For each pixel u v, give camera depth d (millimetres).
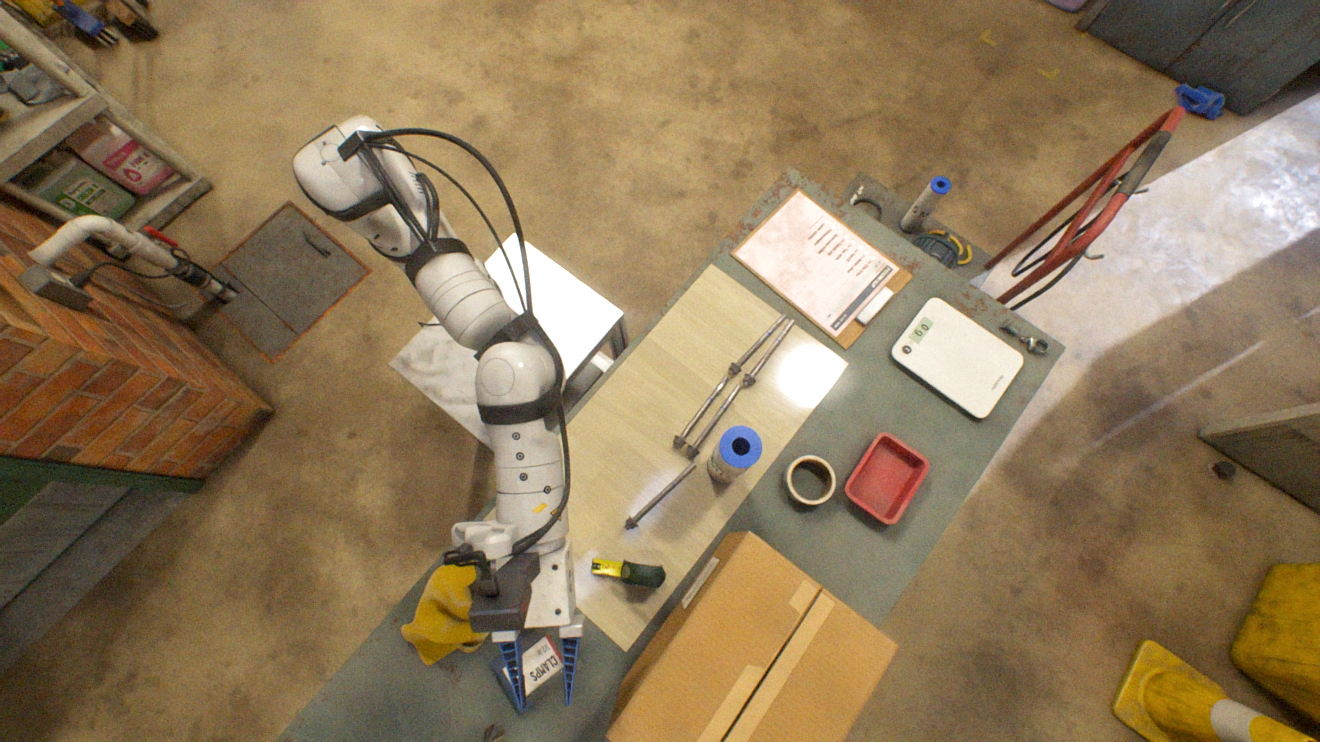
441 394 1286
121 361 1419
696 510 1046
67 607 1805
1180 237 2166
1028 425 1961
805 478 1063
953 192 2227
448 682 967
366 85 2388
